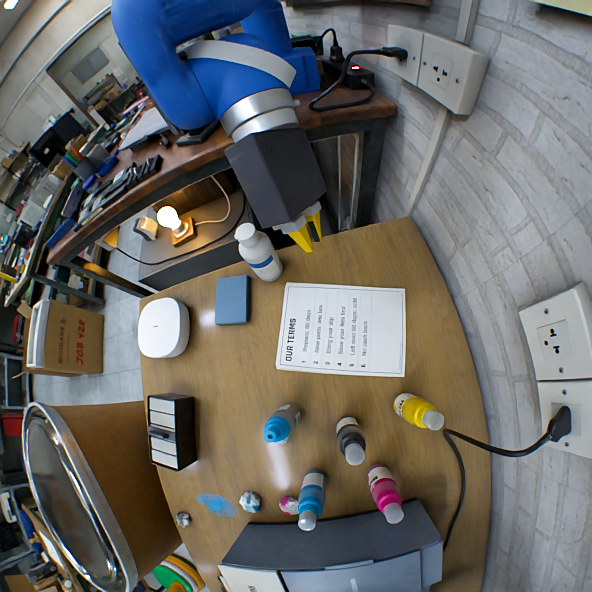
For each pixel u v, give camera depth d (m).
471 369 0.279
